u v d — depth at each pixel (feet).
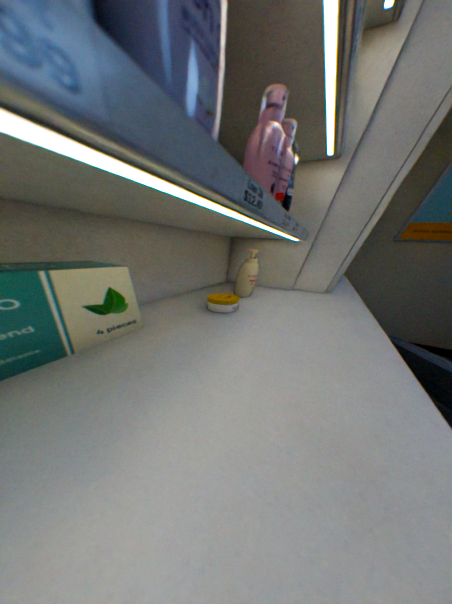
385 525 0.300
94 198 0.487
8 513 0.287
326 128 0.984
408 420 0.497
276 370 0.668
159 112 0.218
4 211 0.587
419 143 1.169
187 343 0.811
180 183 0.321
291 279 1.969
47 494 0.310
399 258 3.826
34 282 0.493
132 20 0.243
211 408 0.495
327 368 0.699
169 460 0.370
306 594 0.235
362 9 0.538
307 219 1.586
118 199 0.480
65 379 0.562
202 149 0.292
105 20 0.248
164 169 0.261
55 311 0.568
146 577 0.240
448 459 0.406
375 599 0.235
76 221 0.755
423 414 0.519
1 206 0.578
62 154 0.237
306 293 1.937
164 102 0.217
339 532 0.289
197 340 0.842
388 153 1.237
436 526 0.302
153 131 0.221
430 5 0.906
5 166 0.293
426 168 2.983
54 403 0.479
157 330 0.913
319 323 1.138
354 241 1.604
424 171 3.009
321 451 0.405
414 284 4.003
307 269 1.900
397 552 0.273
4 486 0.317
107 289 0.670
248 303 1.455
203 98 0.331
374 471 0.374
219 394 0.543
